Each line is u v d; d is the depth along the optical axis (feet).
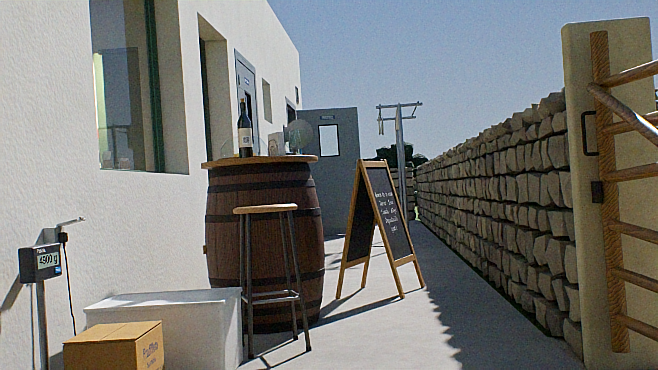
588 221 8.413
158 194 13.168
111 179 10.922
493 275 15.755
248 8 24.397
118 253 11.003
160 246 13.079
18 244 8.030
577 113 8.426
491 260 15.922
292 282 11.848
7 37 8.102
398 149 32.286
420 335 10.946
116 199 11.071
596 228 8.405
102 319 9.005
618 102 7.272
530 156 11.401
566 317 9.949
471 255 19.647
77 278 9.492
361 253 16.008
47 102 8.972
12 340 7.770
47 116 8.946
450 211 24.820
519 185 12.439
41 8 8.989
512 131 13.328
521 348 9.694
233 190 11.874
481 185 17.187
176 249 14.068
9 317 7.740
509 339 10.279
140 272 11.927
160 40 15.460
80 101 9.974
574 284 9.616
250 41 24.344
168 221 13.668
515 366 8.792
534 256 11.432
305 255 12.011
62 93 9.419
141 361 7.417
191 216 15.332
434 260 21.382
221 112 20.347
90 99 10.328
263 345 10.986
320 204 36.265
